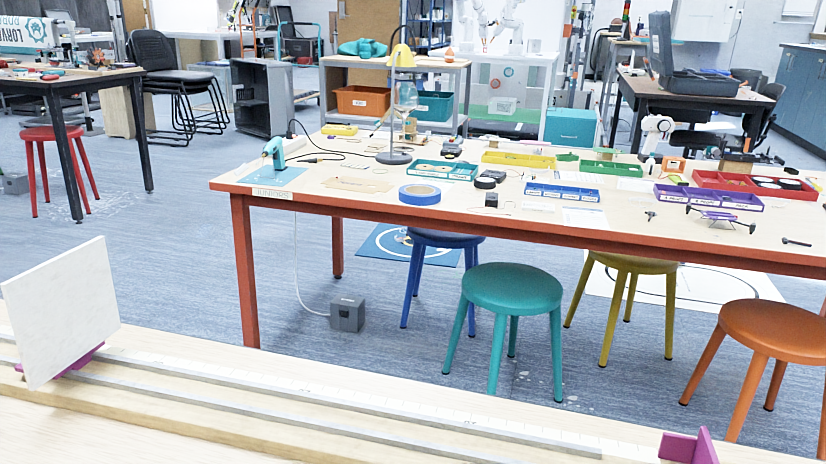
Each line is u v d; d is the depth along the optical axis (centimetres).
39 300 31.0
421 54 960.5
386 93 354.6
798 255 121.2
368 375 36.6
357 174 166.7
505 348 201.5
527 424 31.3
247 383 33.2
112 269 249.5
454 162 175.3
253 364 37.3
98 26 666.8
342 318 206.4
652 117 189.2
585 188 156.0
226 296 230.1
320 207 154.0
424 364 190.7
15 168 389.0
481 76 776.1
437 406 34.0
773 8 683.0
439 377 184.3
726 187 161.5
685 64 729.6
